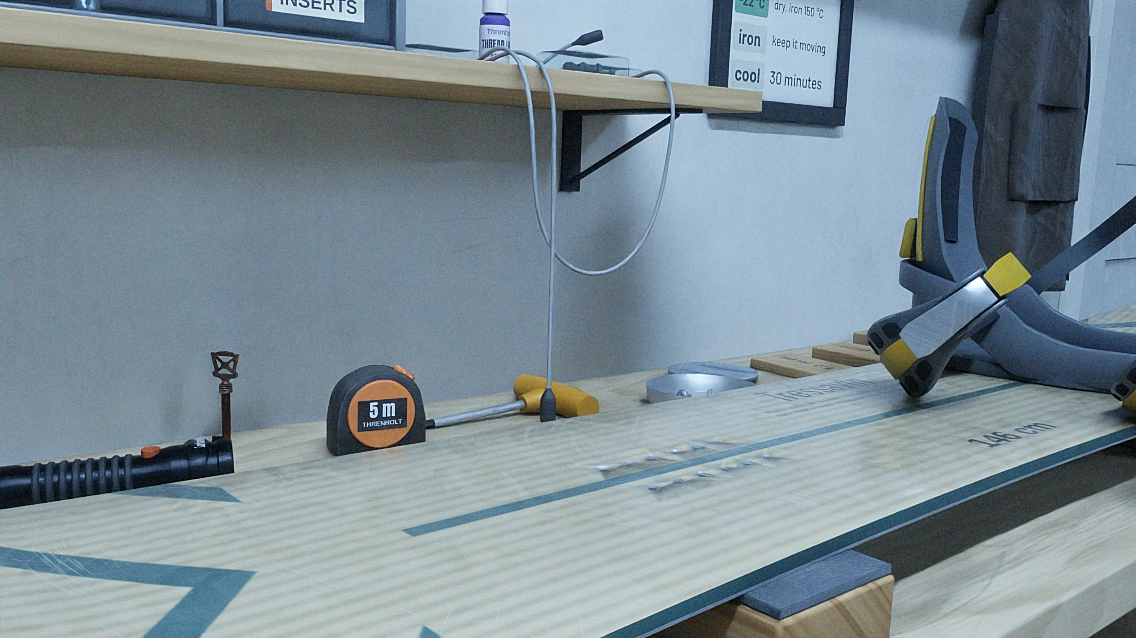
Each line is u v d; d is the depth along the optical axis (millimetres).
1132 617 953
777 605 438
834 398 792
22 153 715
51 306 741
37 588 406
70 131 733
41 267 733
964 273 1010
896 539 647
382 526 490
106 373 773
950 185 994
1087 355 847
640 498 541
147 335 789
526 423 899
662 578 439
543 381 950
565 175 1031
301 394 882
